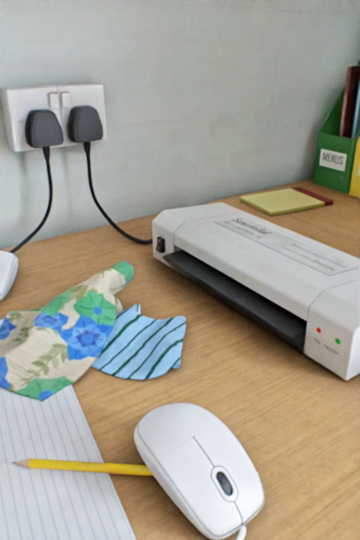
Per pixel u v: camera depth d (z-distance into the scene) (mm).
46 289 646
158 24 807
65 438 410
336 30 1041
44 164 780
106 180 854
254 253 568
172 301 618
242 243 597
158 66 834
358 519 343
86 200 846
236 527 328
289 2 944
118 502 355
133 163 873
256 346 530
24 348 475
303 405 447
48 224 821
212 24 865
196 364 501
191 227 649
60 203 820
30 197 786
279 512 348
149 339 524
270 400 453
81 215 850
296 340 493
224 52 900
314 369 494
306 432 417
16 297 627
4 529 335
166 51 832
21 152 753
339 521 341
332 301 475
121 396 458
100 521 341
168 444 348
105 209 873
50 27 713
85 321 525
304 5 968
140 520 342
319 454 395
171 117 884
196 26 848
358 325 446
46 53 723
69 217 838
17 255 744
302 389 466
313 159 1145
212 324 569
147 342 520
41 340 484
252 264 555
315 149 1137
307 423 426
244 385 472
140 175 890
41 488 365
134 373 484
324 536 331
